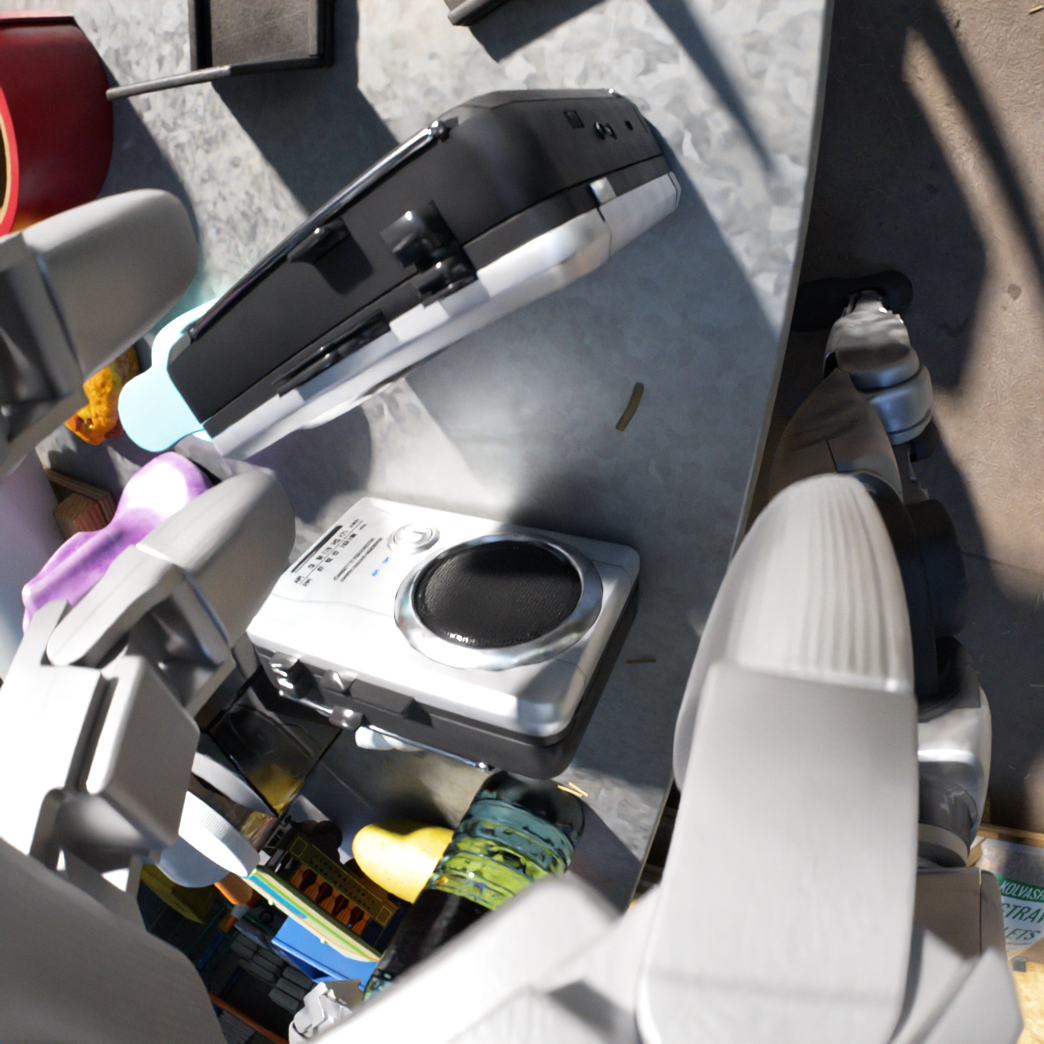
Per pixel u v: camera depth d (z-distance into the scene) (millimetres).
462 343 214
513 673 188
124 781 76
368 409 247
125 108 201
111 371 270
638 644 264
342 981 337
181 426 241
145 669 88
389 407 242
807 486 61
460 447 240
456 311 113
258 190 206
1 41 158
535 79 154
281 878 489
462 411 230
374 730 215
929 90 660
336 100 176
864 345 628
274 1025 6626
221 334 138
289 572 232
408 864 405
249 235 219
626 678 279
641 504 224
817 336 939
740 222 159
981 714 340
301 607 216
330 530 251
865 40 655
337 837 528
